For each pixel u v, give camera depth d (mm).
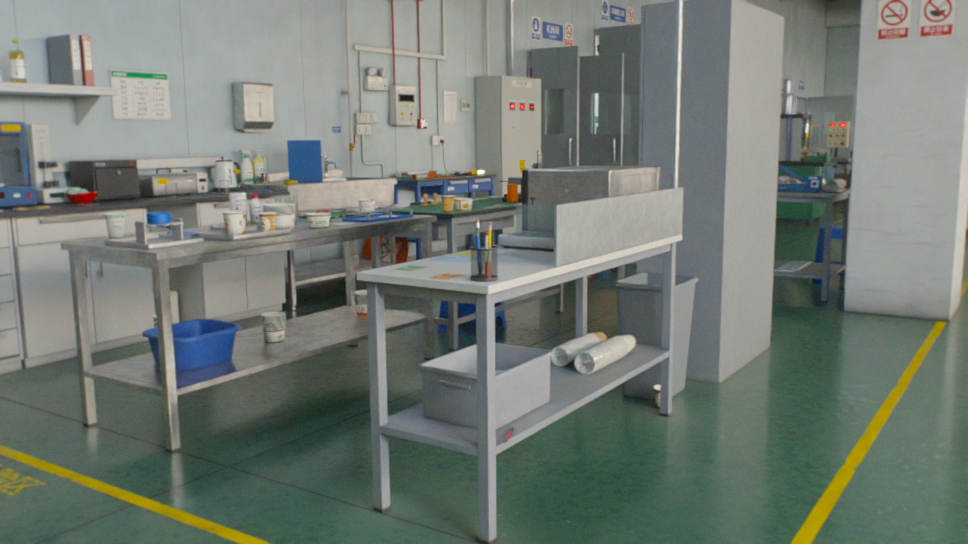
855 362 4609
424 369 2790
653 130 4237
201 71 6096
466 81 8793
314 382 4331
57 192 4919
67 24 5257
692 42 4068
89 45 5087
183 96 5988
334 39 7171
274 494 2965
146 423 3726
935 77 5447
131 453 3369
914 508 2803
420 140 8240
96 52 5428
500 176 8906
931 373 4382
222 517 2788
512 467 3187
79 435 3582
